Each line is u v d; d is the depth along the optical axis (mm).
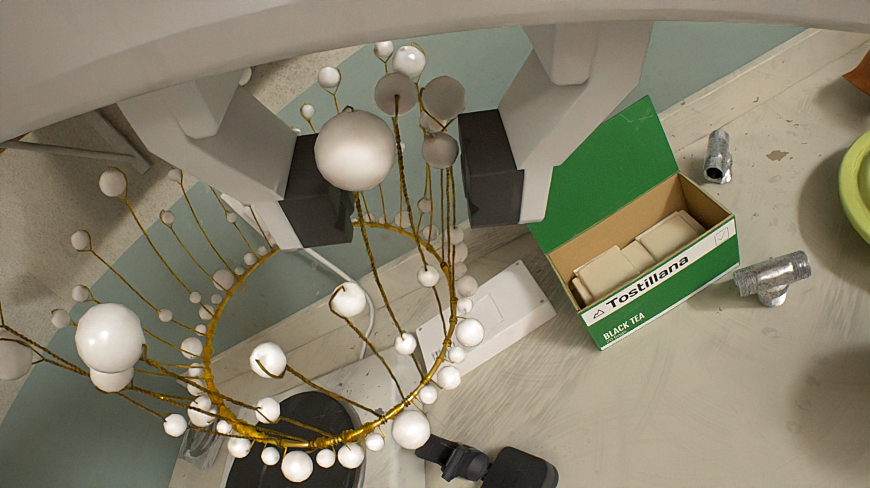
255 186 68
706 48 360
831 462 169
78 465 458
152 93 51
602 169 323
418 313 498
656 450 247
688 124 395
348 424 342
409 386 378
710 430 233
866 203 219
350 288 78
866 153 238
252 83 379
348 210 90
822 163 291
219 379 654
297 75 377
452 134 420
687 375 268
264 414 88
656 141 312
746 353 249
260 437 117
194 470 537
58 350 516
